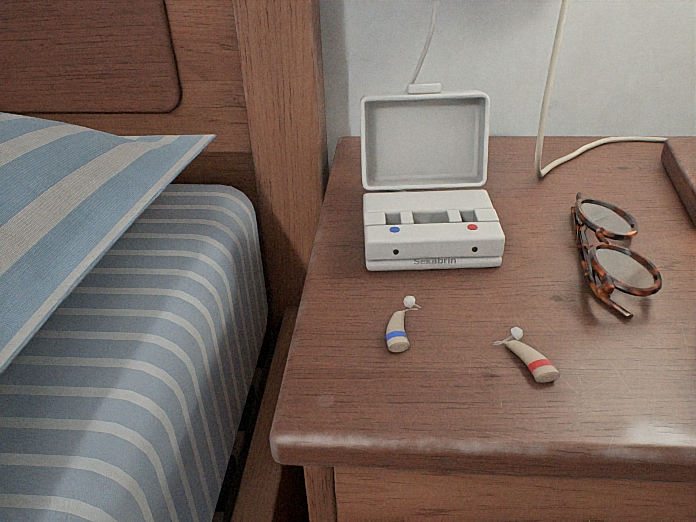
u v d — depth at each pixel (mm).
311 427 316
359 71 603
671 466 298
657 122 607
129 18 528
